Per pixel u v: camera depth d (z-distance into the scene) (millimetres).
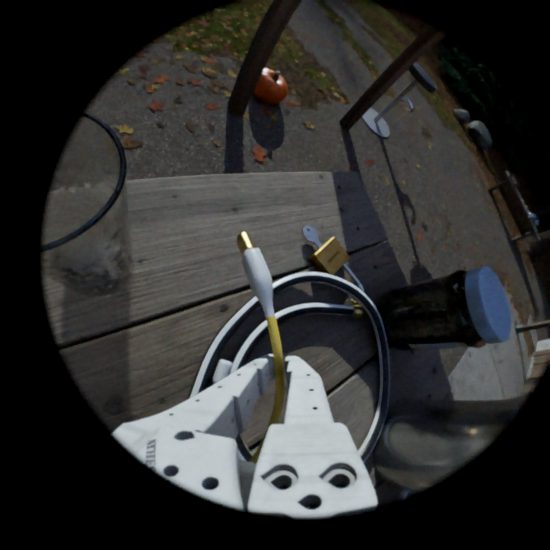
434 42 1280
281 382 105
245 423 80
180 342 201
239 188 288
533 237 4624
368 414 276
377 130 2337
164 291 208
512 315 2837
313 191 357
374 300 348
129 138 992
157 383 180
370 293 348
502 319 225
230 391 79
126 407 161
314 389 79
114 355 170
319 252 299
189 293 219
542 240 4431
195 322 213
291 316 254
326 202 364
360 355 301
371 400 286
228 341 215
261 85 1448
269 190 312
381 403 280
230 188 282
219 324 224
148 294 200
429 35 1233
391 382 313
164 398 179
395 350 337
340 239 353
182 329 205
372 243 391
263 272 109
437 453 195
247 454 184
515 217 4051
